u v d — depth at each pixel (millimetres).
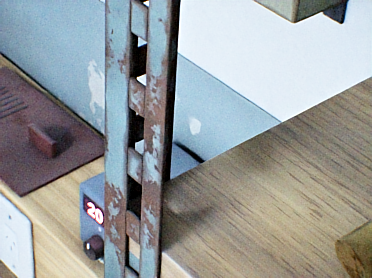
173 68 363
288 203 390
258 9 876
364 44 788
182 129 1049
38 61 1257
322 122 438
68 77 1209
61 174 1115
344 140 428
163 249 364
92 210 978
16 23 1265
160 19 300
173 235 371
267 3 562
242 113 952
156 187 342
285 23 854
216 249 366
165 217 379
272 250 367
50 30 1199
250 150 418
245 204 388
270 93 909
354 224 382
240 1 891
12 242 1112
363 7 774
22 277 1134
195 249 365
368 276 346
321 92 852
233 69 939
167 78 311
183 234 371
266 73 902
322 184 401
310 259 364
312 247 370
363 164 414
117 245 385
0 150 1144
